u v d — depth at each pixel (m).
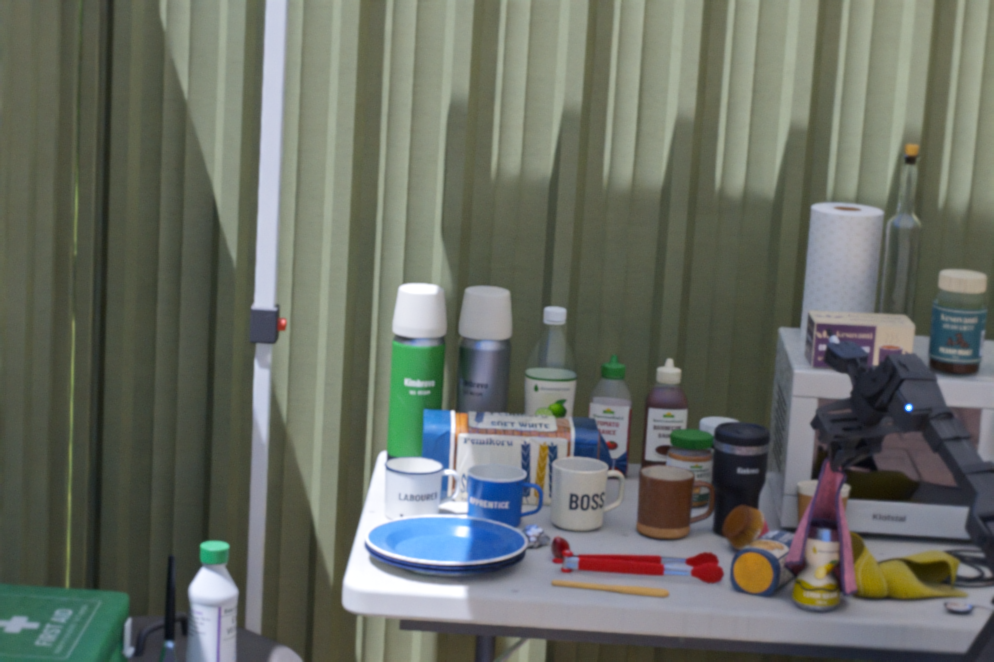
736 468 3.739
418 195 4.265
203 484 4.388
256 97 4.240
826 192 4.241
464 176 4.232
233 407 4.336
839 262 3.878
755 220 4.255
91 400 4.347
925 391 3.212
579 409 4.334
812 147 4.222
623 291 4.285
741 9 4.182
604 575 3.557
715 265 4.271
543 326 4.296
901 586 3.515
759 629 3.441
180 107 4.248
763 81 4.206
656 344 4.288
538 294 4.294
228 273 4.280
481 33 4.203
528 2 4.189
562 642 4.425
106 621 3.265
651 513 3.731
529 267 4.285
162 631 3.798
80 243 4.267
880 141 4.221
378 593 3.443
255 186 4.272
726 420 4.072
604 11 4.191
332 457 4.343
